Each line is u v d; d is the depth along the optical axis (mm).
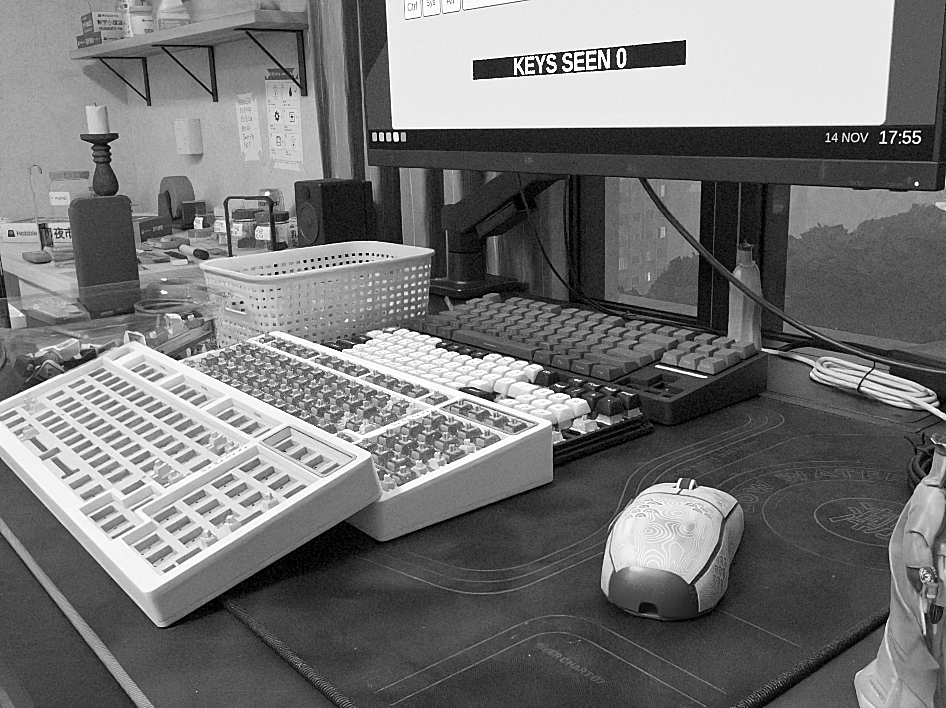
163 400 703
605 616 464
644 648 435
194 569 476
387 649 441
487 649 438
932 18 625
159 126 2556
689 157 797
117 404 732
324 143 1793
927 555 362
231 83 2178
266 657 445
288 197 2063
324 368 786
